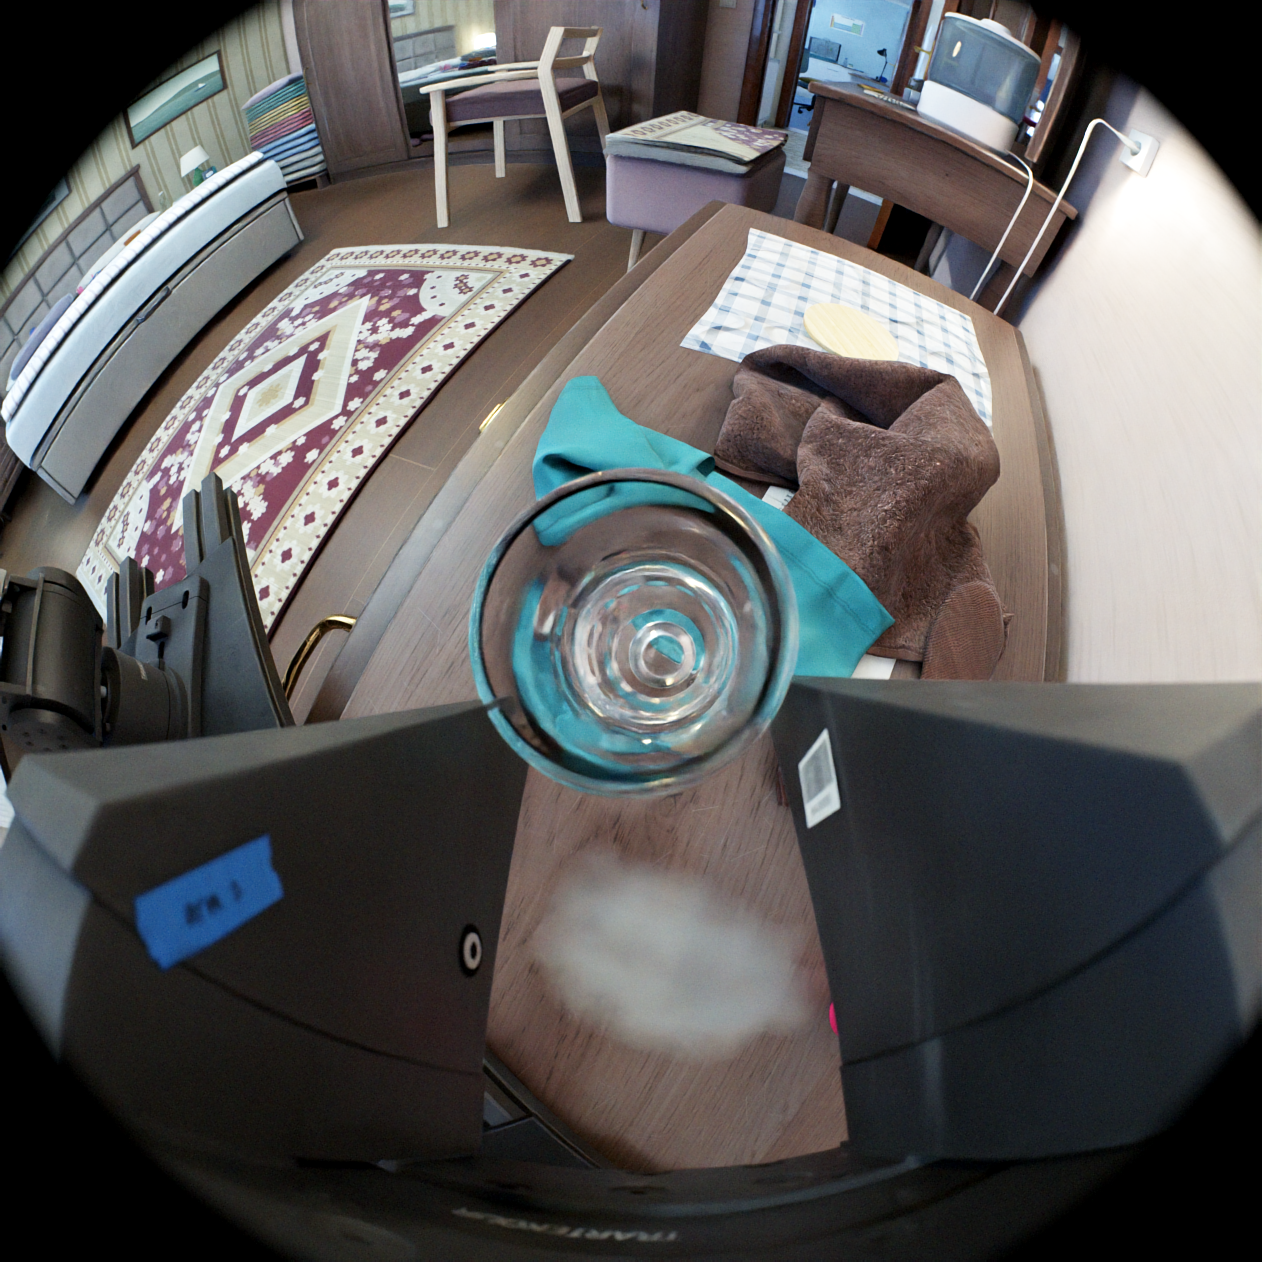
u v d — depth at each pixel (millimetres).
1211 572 171
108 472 982
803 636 266
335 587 858
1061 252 401
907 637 283
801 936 227
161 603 215
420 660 271
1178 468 214
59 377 543
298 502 917
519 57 1029
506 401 371
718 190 813
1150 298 215
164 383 1134
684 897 234
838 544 280
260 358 1118
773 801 253
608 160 813
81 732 104
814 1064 196
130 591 237
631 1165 165
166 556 863
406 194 1593
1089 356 360
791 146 2061
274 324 1187
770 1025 207
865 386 295
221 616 225
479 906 62
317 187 1893
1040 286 486
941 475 252
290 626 826
